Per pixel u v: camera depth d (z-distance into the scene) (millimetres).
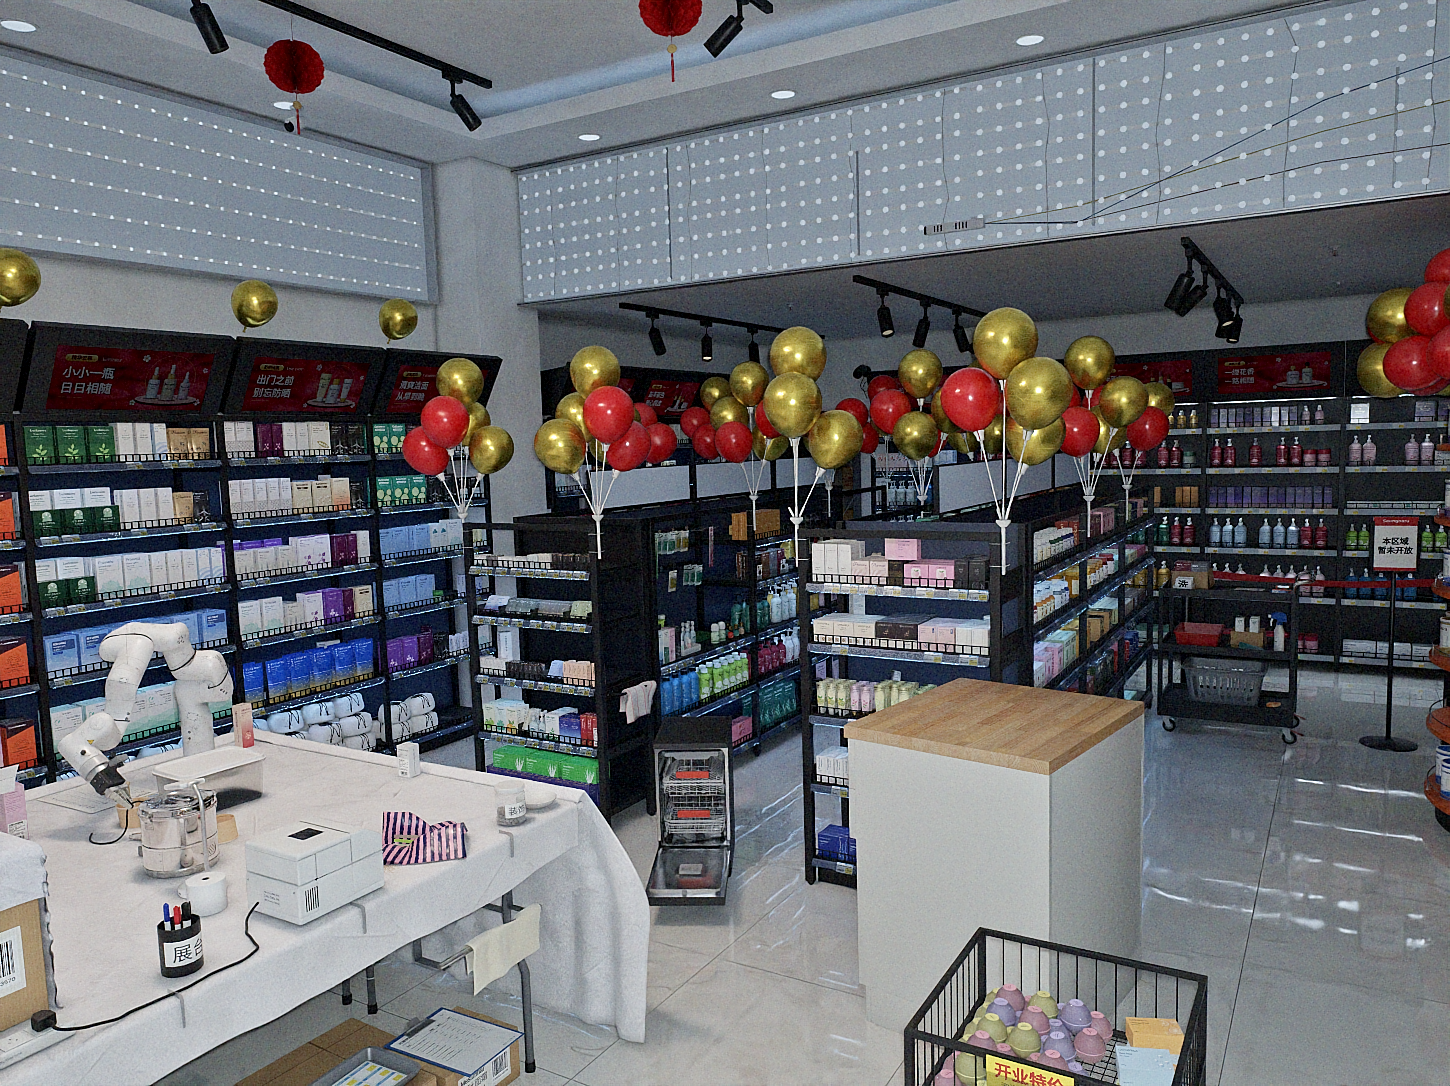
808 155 5771
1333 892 4037
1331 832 4628
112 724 2948
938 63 5105
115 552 5014
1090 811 3033
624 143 6299
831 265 5692
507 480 6813
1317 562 7927
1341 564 7512
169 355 4663
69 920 2397
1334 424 7441
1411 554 5716
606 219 6502
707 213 6133
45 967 2014
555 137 6133
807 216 5811
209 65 4838
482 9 4793
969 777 2938
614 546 5064
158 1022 2004
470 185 6482
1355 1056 2990
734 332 8937
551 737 4922
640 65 5565
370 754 3564
